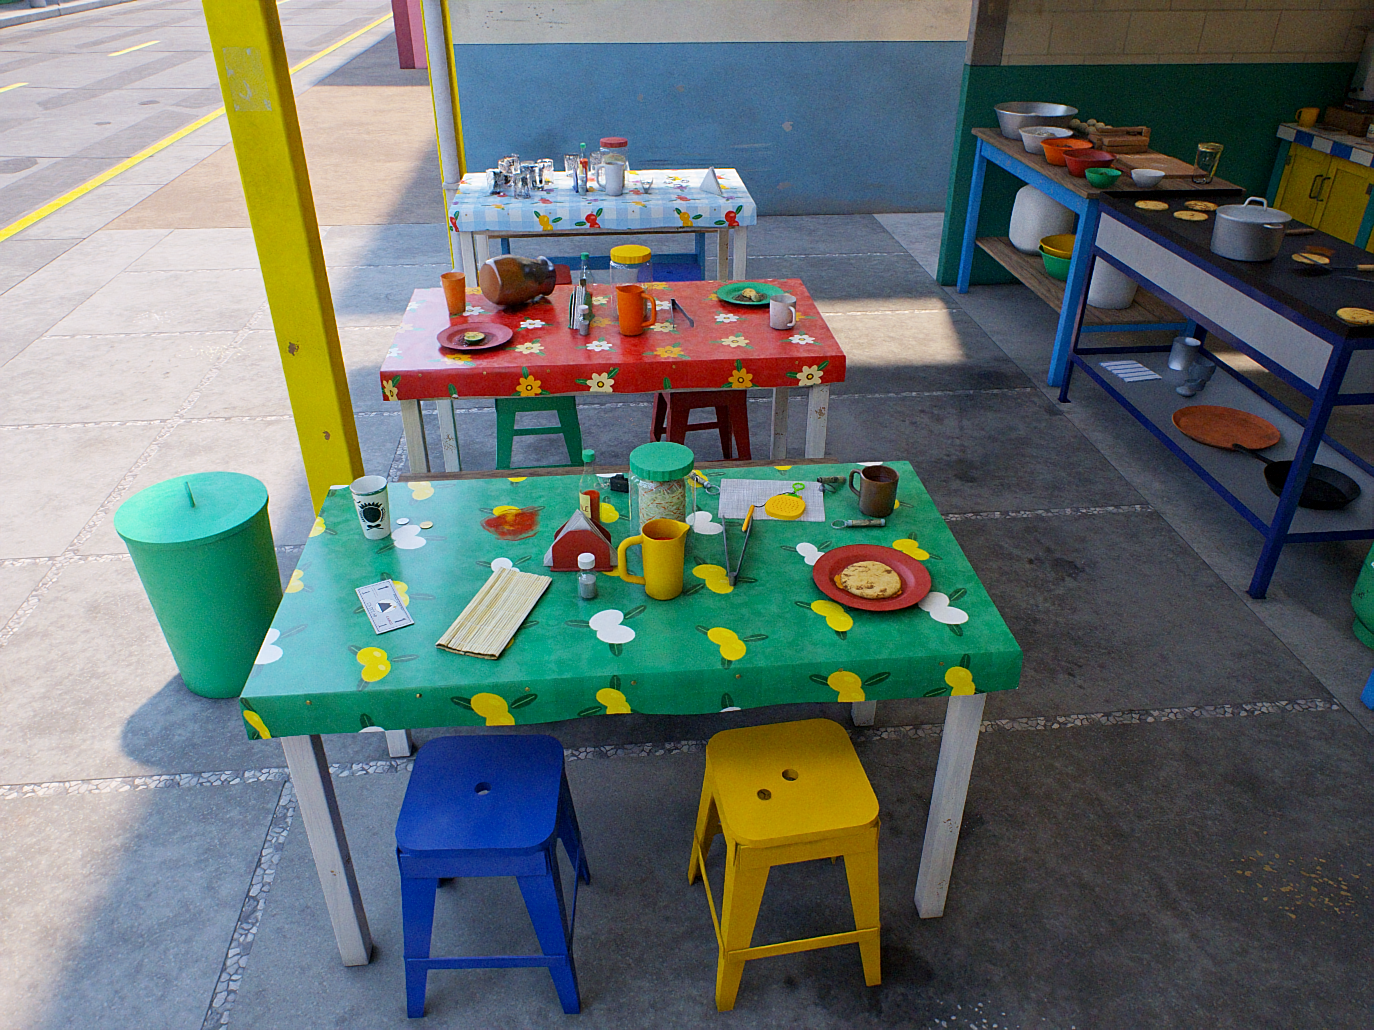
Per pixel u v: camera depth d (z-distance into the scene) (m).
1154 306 4.572
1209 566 3.301
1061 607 3.101
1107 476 3.821
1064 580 3.226
